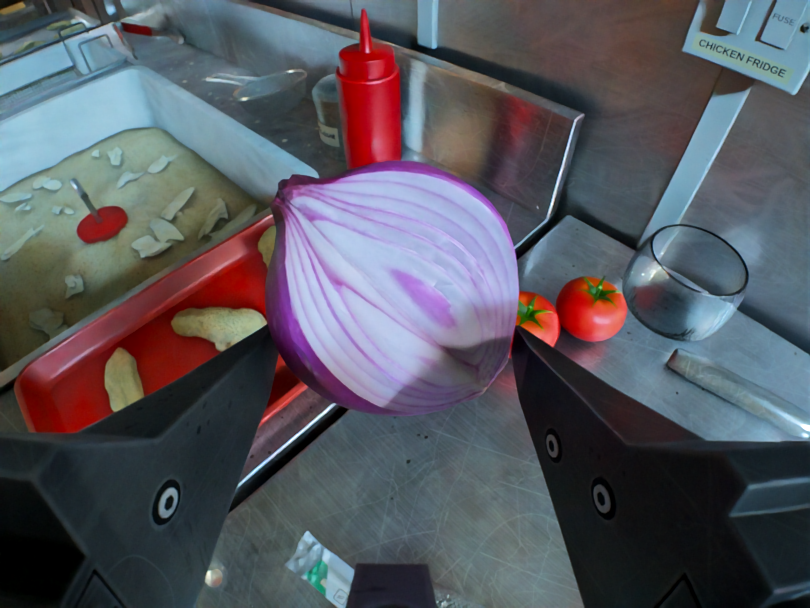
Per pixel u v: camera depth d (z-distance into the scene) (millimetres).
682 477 58
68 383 343
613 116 378
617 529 74
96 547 56
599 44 348
